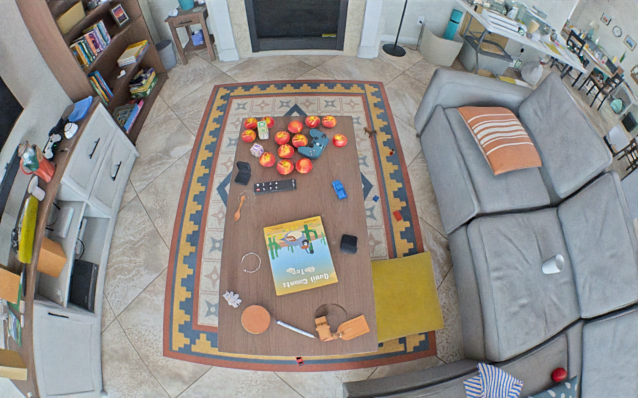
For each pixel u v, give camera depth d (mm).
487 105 1341
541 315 753
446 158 1255
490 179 1096
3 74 414
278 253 862
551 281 827
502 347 717
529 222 989
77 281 948
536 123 1157
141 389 833
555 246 916
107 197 1210
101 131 1131
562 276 833
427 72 2237
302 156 1093
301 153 1070
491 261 902
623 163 1997
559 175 983
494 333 770
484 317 859
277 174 1043
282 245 878
